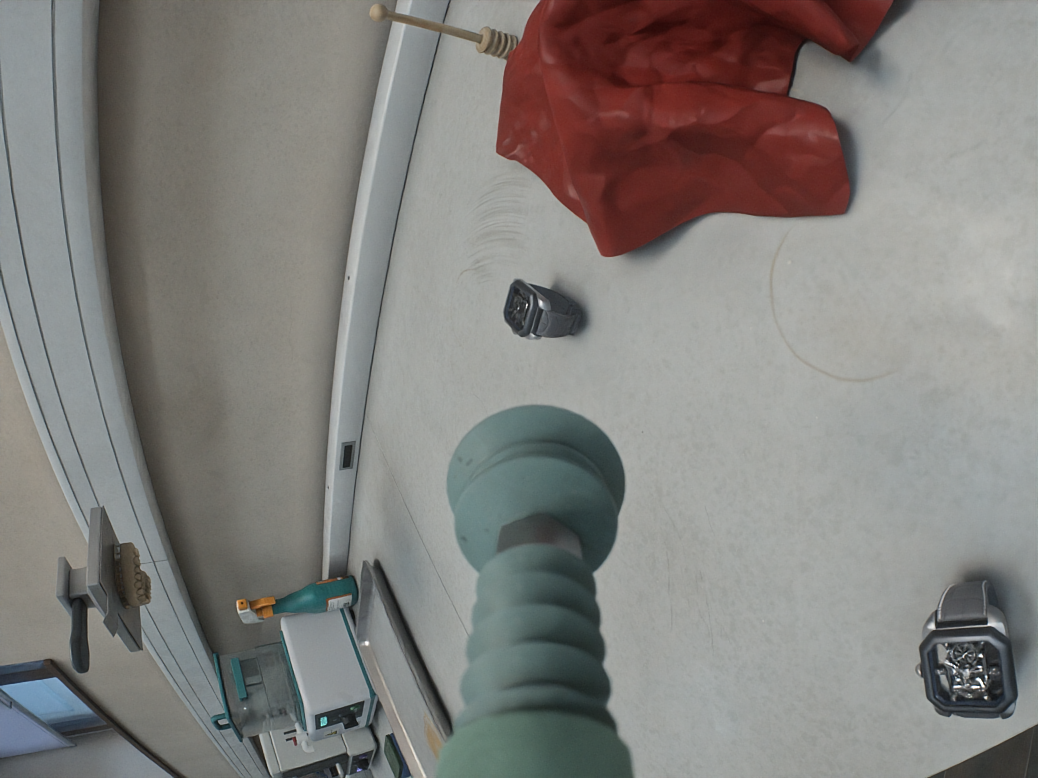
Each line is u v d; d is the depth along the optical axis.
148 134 0.384
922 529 0.145
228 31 0.364
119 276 0.452
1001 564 0.120
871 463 0.162
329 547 0.860
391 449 0.612
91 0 0.268
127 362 0.515
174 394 0.576
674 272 0.236
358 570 0.849
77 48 0.269
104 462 0.513
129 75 0.341
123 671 0.878
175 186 0.430
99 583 0.324
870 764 0.154
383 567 0.706
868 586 0.162
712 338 0.221
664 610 0.257
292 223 0.525
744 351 0.207
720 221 0.210
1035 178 0.103
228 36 0.367
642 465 0.265
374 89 0.471
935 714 0.134
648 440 0.260
